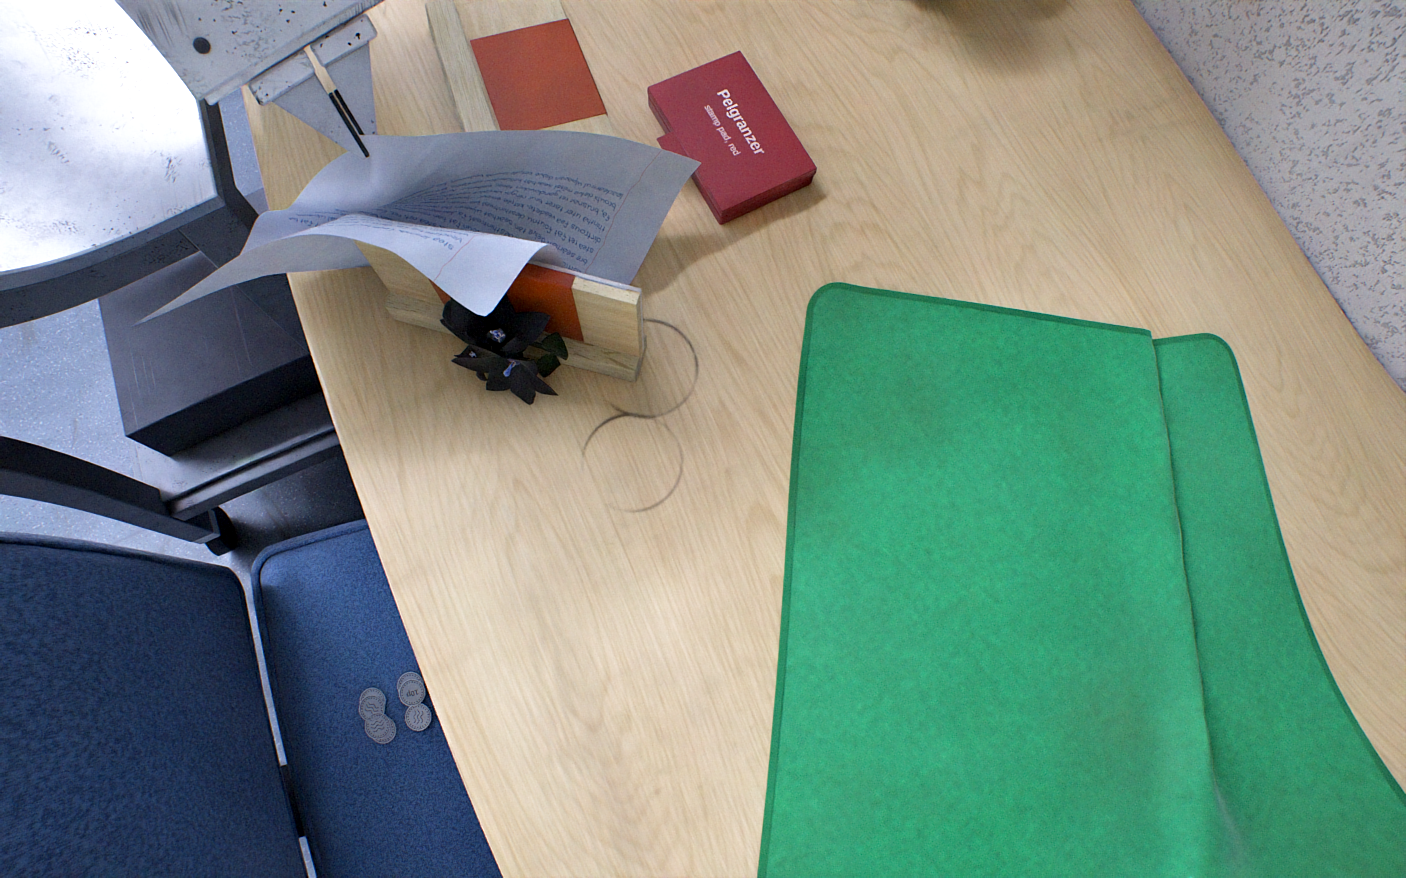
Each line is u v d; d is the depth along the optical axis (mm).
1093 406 478
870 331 483
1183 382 487
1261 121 517
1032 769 424
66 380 1186
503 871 399
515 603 433
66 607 440
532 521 445
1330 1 464
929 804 417
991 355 484
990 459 467
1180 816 414
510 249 355
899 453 465
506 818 406
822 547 449
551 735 417
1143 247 511
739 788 416
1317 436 485
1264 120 515
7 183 491
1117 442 472
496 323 425
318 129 336
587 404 464
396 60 517
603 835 406
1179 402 483
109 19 527
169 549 1131
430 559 437
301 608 684
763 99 501
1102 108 539
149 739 475
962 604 445
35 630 418
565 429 459
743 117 497
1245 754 430
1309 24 474
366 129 346
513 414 460
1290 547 465
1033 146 526
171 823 471
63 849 412
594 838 406
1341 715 439
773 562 446
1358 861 420
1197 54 541
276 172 492
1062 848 413
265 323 893
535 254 393
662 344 476
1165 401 483
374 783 644
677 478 456
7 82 509
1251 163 537
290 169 492
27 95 508
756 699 427
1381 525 472
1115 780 424
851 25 543
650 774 415
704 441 462
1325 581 461
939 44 543
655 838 407
